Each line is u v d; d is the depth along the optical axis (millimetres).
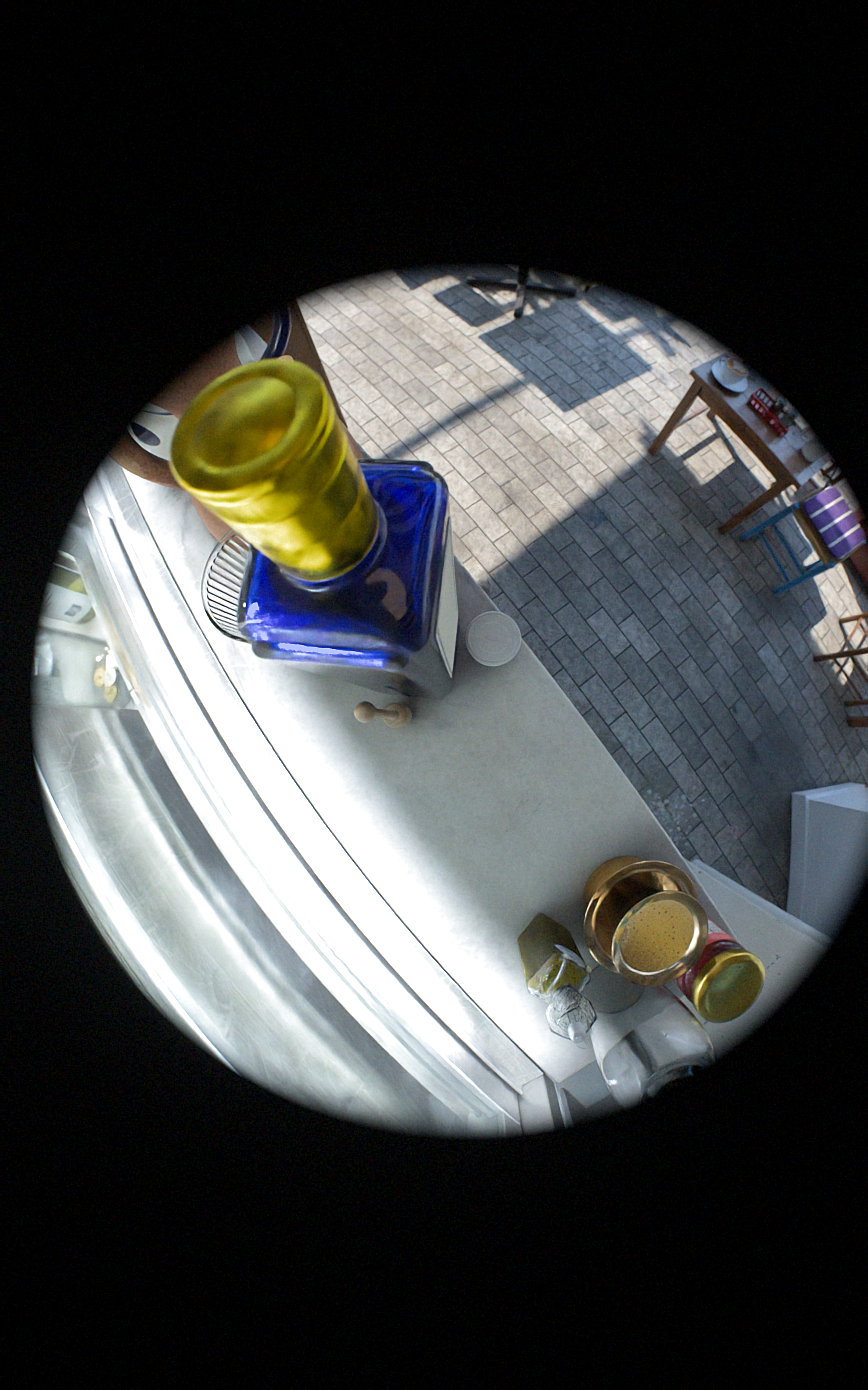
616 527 1345
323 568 85
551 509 1349
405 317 1426
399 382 1393
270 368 53
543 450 1368
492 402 1385
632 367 1407
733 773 1282
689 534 1346
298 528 67
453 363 1401
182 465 51
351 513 75
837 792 1192
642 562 1336
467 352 1407
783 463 911
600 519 1346
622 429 1379
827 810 1096
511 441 1370
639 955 213
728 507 1357
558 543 1339
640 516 1349
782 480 967
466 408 1382
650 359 1413
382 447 1367
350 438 213
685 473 1366
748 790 1277
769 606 1328
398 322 1423
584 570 1332
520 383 1393
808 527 1042
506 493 1353
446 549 122
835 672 1310
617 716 1296
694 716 1296
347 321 1426
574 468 1363
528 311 1431
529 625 1317
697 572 1335
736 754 1287
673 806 1274
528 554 1335
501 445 1369
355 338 1416
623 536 1343
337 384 1394
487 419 1378
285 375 52
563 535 1341
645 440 1376
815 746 1289
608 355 1411
